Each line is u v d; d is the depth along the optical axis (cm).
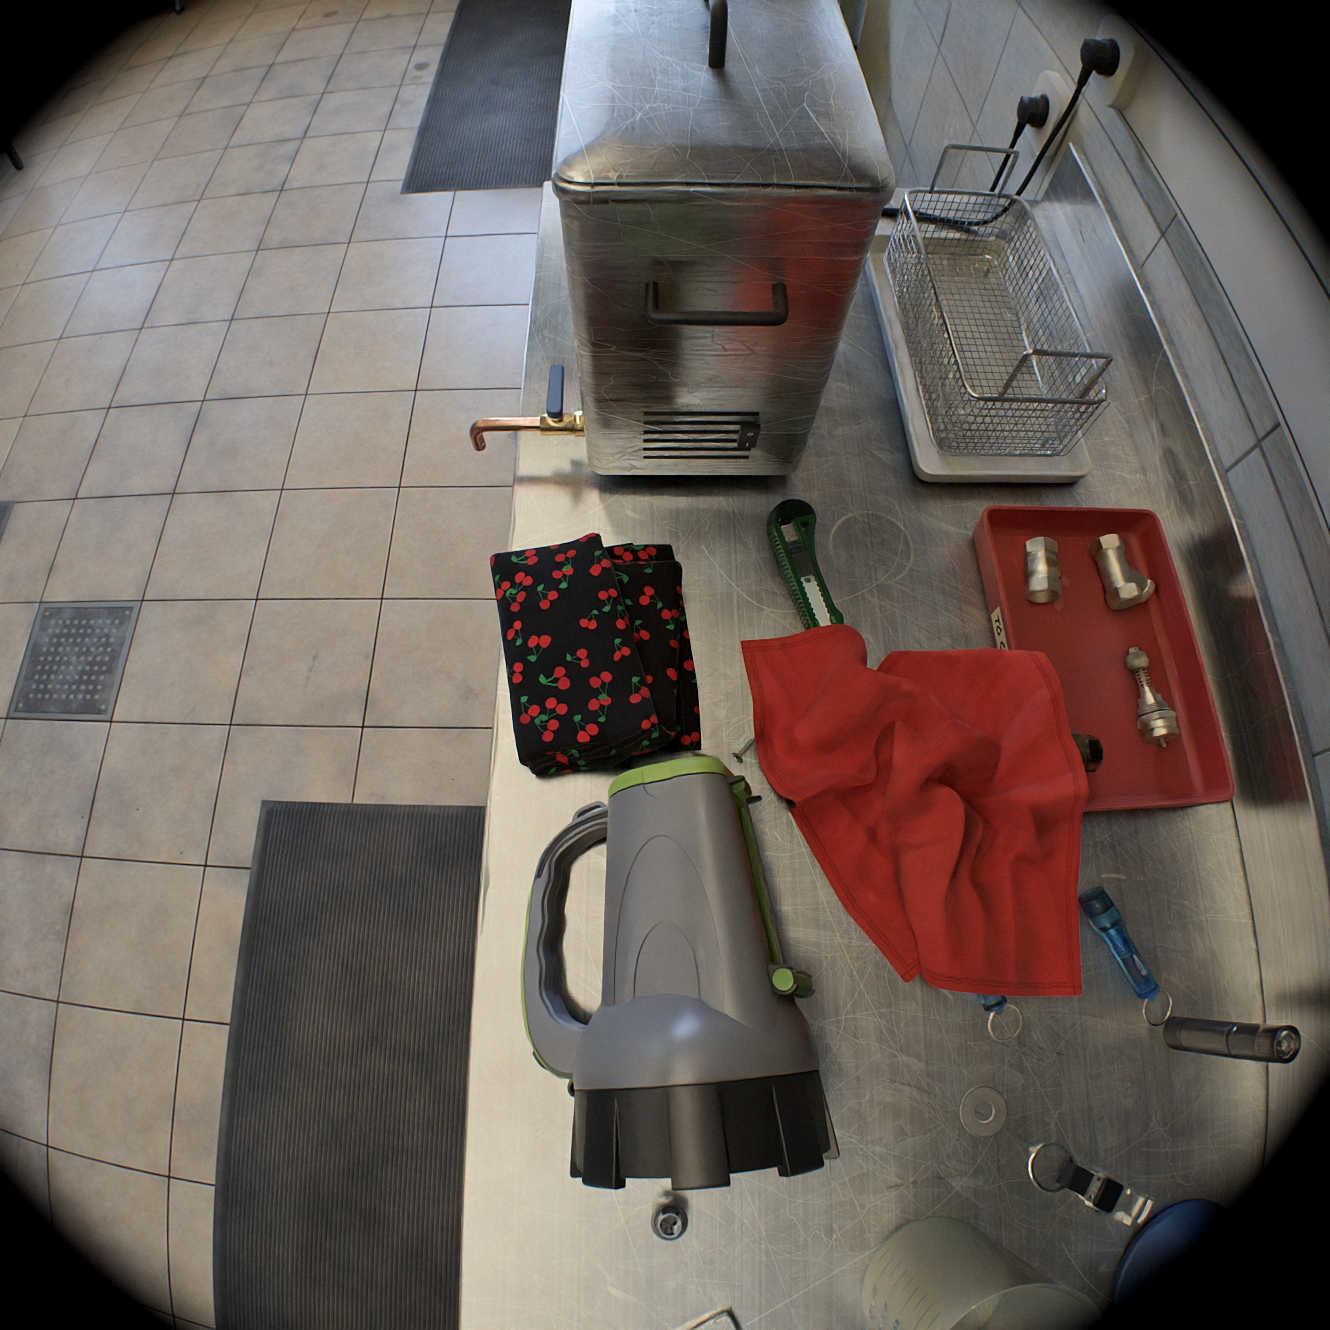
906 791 48.5
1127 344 64.7
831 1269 42.0
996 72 87.0
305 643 154.0
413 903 134.0
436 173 211.1
